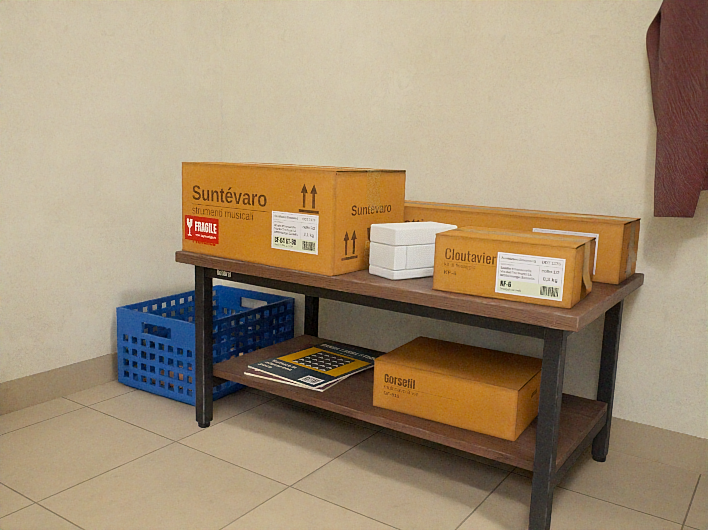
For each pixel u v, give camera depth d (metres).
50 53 1.597
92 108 1.708
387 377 1.342
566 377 1.565
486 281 1.121
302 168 1.286
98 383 1.818
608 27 1.423
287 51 1.910
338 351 1.699
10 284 1.584
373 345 1.864
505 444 1.208
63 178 1.664
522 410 1.241
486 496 1.298
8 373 1.607
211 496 1.263
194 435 1.526
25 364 1.640
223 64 2.054
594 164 1.473
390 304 1.235
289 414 1.666
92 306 1.779
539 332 1.081
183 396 1.696
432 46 1.656
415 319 1.777
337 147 1.853
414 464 1.421
